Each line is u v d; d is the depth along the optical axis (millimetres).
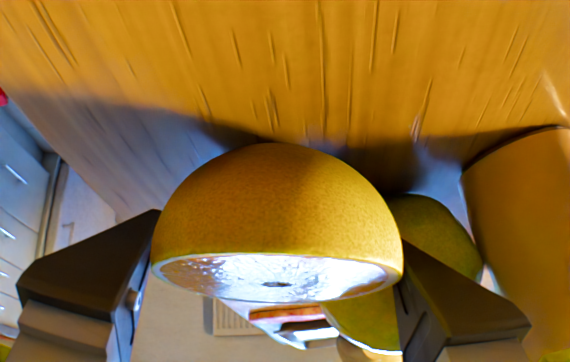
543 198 143
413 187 190
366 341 143
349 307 145
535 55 130
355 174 128
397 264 112
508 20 117
